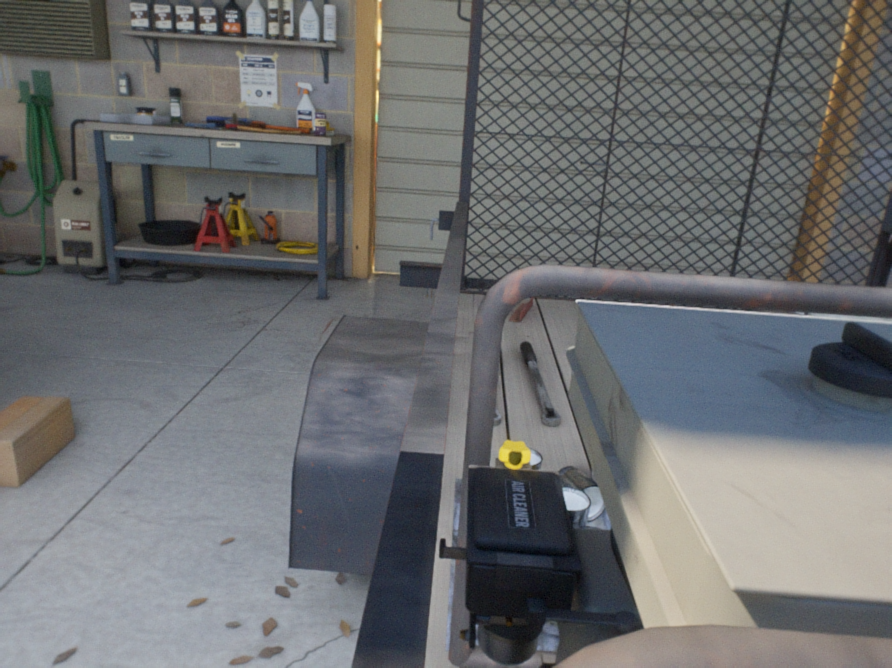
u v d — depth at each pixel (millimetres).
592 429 453
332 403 1246
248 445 2086
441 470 559
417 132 4086
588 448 462
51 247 4259
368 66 3832
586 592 492
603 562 524
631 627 446
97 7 3715
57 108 3978
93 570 1498
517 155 4097
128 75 3900
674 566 273
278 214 4129
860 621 219
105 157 3529
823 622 220
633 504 334
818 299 581
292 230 4157
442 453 587
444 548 587
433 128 4067
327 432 1218
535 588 462
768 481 284
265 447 2080
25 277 3767
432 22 3876
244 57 3842
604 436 405
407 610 399
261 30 3664
